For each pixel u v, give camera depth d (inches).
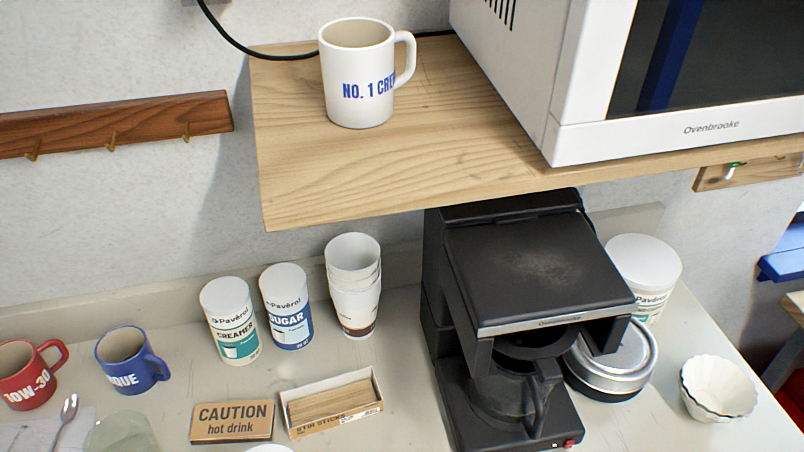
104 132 31.64
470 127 25.43
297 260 42.40
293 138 24.68
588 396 38.13
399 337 42.22
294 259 42.50
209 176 36.08
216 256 40.55
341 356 40.97
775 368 60.96
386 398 38.55
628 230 47.89
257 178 37.02
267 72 28.98
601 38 18.89
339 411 36.80
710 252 54.58
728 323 64.69
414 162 23.48
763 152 25.00
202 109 32.09
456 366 38.35
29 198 34.17
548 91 21.51
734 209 51.03
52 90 30.34
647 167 23.91
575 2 18.65
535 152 24.07
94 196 35.10
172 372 39.88
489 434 34.83
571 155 22.03
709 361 37.79
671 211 49.14
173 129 32.48
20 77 29.53
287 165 23.26
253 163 36.21
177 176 35.54
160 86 31.56
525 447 34.67
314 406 37.04
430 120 25.82
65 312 39.39
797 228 59.91
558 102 20.86
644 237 42.33
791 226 60.13
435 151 24.06
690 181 47.14
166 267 40.14
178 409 37.82
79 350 41.15
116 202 35.75
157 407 37.92
